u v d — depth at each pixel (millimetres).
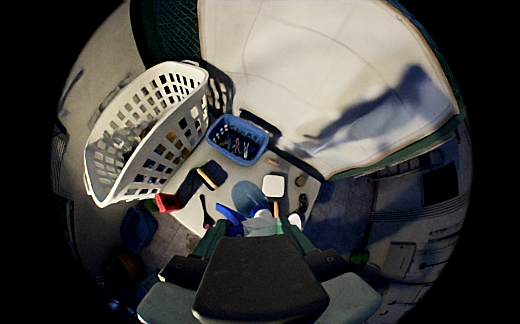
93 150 152
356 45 115
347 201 1576
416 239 434
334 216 1451
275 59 244
